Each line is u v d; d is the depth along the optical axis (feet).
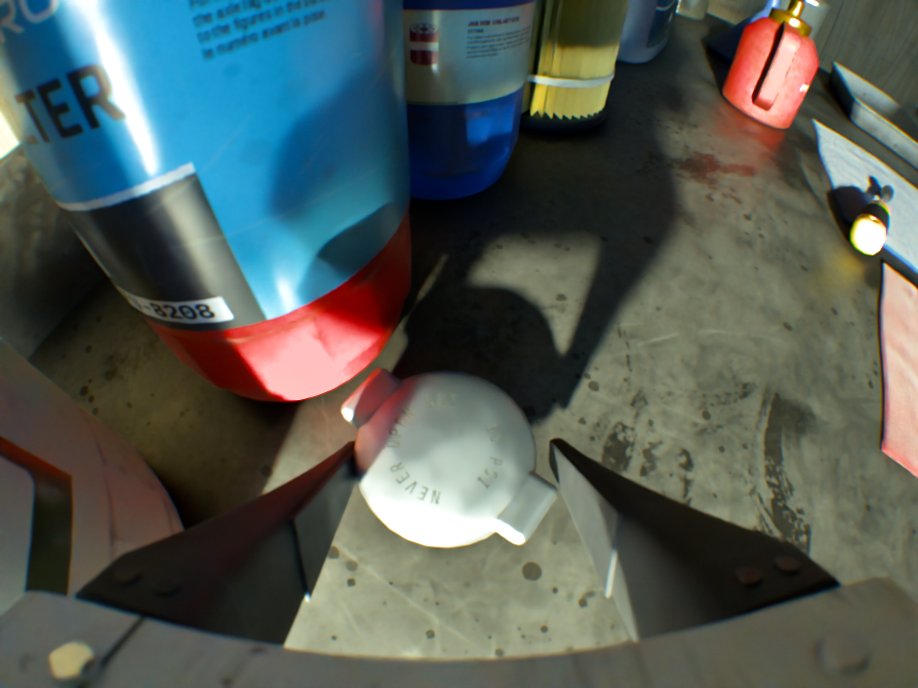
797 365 0.617
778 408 0.572
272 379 0.448
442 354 0.611
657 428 0.556
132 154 0.200
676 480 0.514
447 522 0.394
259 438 0.531
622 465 0.527
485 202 0.794
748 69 1.058
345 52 0.240
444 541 0.391
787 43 0.859
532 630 0.416
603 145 0.938
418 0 0.447
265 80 0.211
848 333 0.663
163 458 0.503
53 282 0.573
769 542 0.181
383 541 0.469
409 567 0.454
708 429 0.554
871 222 0.730
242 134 0.227
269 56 0.201
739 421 0.561
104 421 0.523
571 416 0.564
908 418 0.550
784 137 1.118
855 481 0.497
